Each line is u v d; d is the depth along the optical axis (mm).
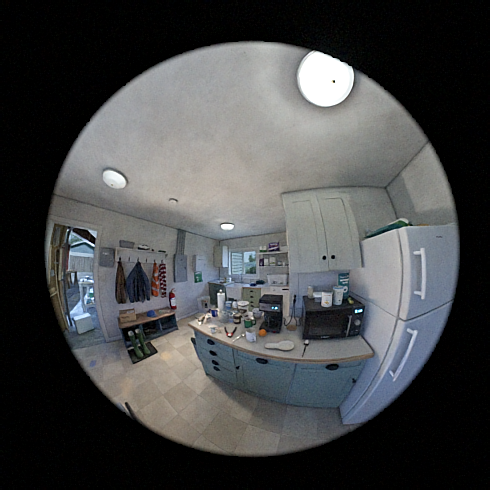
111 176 343
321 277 940
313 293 776
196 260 2701
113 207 793
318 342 506
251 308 2548
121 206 869
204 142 503
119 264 967
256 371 517
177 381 486
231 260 3760
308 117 301
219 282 3116
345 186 874
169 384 402
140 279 1300
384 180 516
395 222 343
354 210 830
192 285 2615
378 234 413
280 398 361
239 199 1370
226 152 631
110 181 367
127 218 1146
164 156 508
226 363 624
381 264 355
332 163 626
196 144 503
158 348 893
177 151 511
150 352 732
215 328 733
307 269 748
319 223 742
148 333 1034
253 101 248
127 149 271
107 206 699
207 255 3314
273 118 354
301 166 755
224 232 2939
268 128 431
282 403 354
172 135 364
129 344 608
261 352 512
